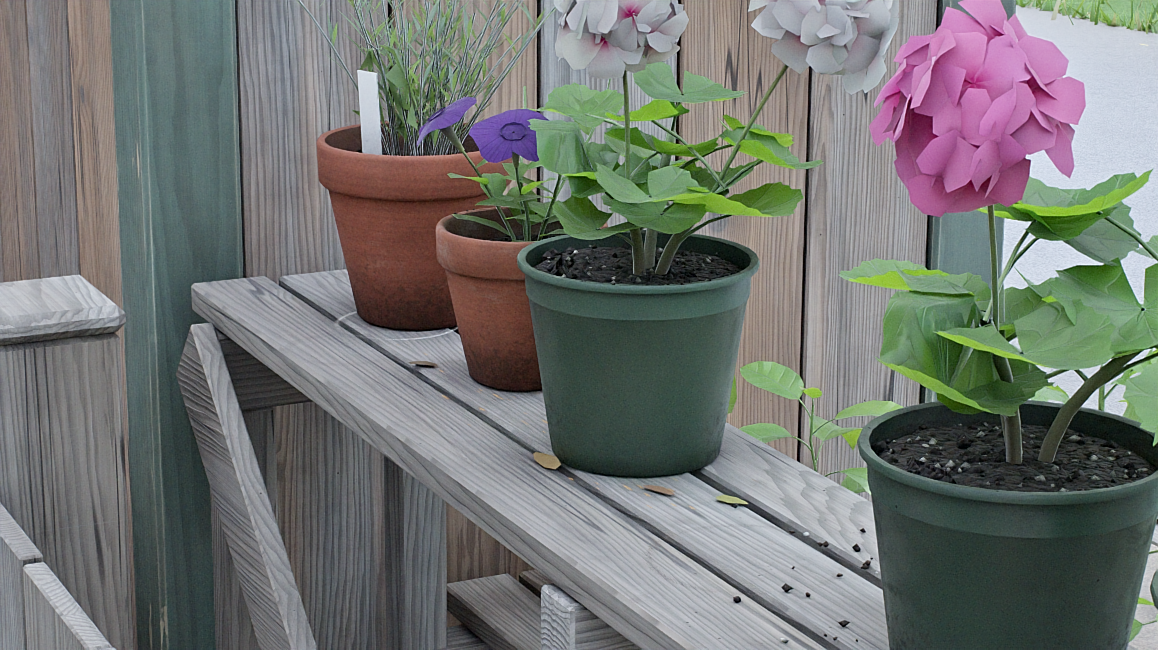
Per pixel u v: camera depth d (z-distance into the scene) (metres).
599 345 1.281
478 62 1.600
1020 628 0.980
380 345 1.562
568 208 1.289
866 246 1.981
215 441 1.628
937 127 0.883
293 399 1.685
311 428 1.802
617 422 1.296
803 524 1.241
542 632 1.221
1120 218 1.006
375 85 1.548
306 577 1.830
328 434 1.810
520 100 1.814
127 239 1.746
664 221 1.268
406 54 1.598
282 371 1.546
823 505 1.269
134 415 1.782
